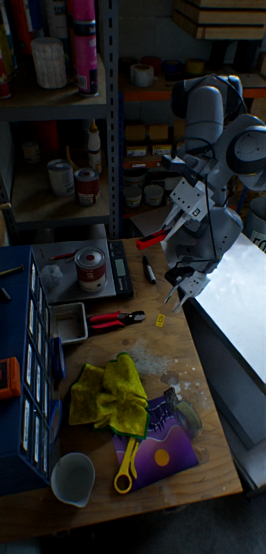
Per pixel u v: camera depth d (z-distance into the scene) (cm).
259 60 190.1
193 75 167.6
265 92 165.5
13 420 44.6
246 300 125.5
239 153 64.3
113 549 133.0
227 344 115.8
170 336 102.9
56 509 71.8
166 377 93.6
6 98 97.5
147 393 90.2
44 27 164.8
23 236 156.8
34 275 69.6
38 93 101.2
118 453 79.7
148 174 231.5
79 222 129.6
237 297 126.3
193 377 93.9
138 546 134.0
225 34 144.6
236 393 153.7
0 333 53.7
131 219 156.6
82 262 101.8
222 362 164.3
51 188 137.6
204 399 89.7
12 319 55.7
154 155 187.9
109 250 124.0
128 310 109.1
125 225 258.4
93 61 94.6
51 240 145.0
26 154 151.2
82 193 129.0
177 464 78.6
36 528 69.5
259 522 140.9
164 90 157.2
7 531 69.0
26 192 137.9
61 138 209.1
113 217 130.4
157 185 216.3
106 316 105.2
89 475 76.2
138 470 77.4
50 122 165.1
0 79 93.7
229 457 80.2
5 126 142.3
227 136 74.3
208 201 79.1
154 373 94.3
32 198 135.2
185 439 82.4
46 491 74.0
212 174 76.3
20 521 70.2
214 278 132.6
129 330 103.8
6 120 96.0
